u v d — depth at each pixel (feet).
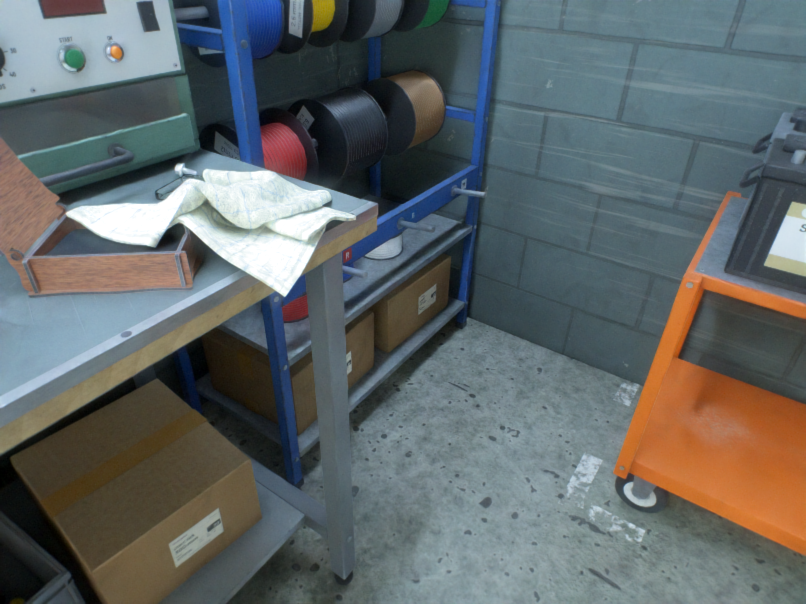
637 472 4.219
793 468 4.163
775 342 4.888
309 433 4.682
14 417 1.397
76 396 1.527
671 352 3.526
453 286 6.751
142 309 1.726
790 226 3.008
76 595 2.994
